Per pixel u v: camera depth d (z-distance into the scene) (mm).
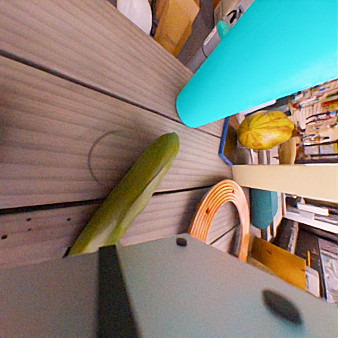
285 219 659
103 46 97
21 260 62
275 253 257
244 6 1493
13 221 61
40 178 69
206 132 196
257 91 75
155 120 126
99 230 63
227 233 215
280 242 413
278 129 172
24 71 67
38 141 70
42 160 70
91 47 91
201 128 181
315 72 55
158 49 135
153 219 116
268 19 53
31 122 68
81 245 61
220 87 87
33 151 68
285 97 2119
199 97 107
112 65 100
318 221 511
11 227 60
